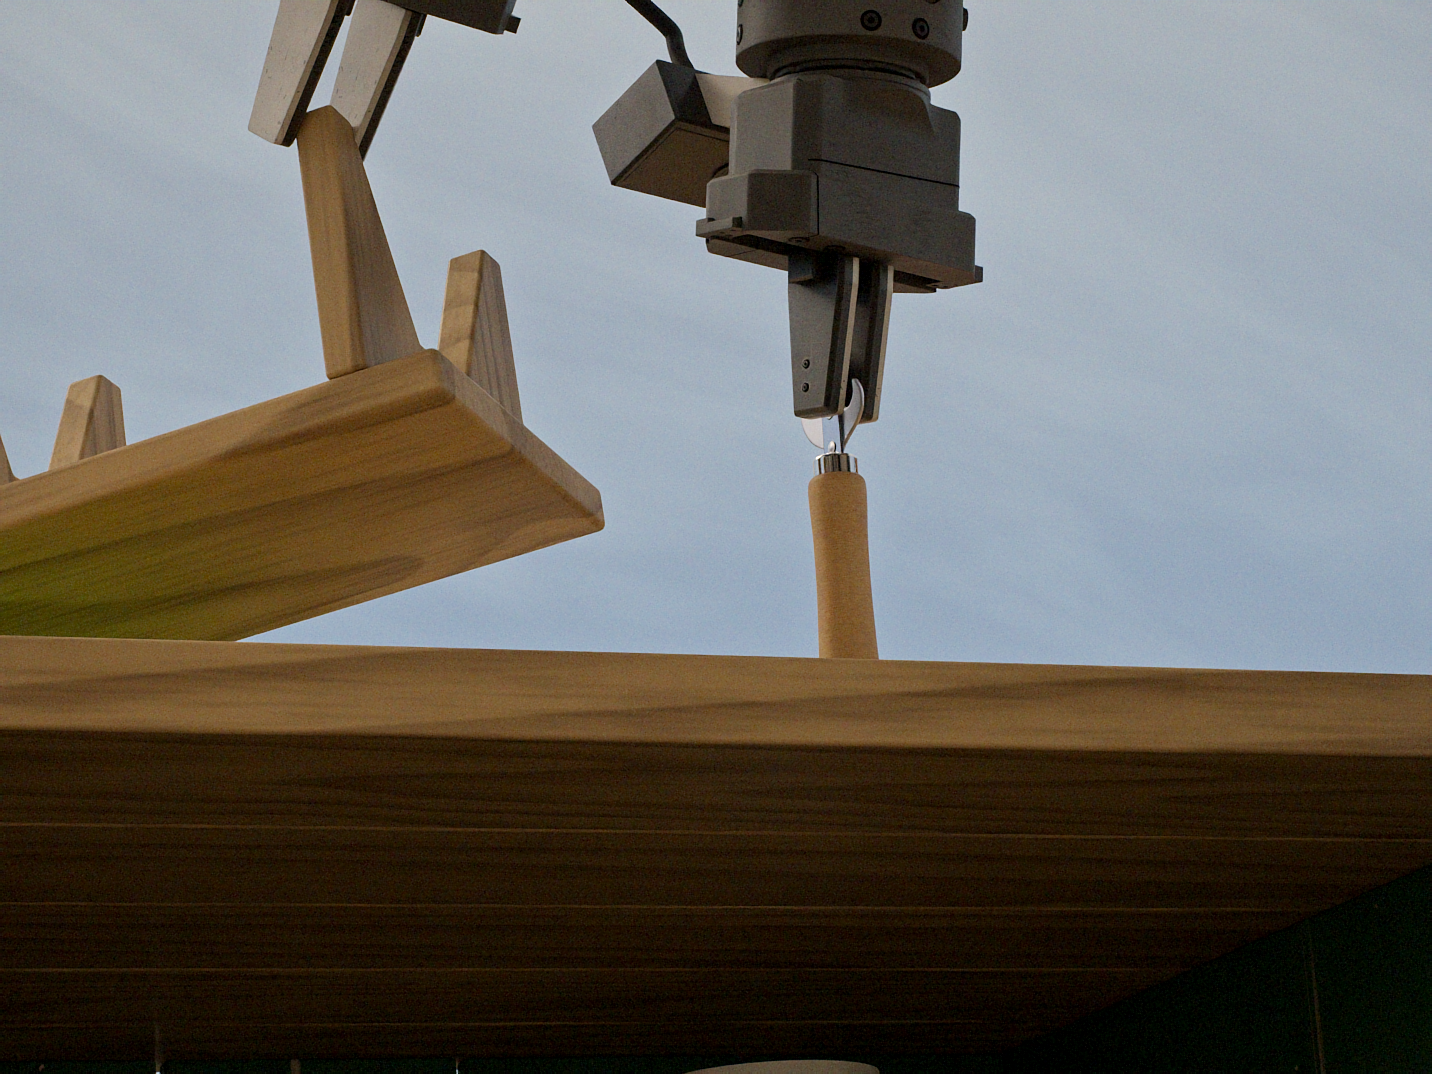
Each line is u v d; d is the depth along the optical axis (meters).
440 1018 1.688
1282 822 1.391
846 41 1.434
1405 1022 1.495
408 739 1.190
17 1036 1.667
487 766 1.231
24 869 1.339
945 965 1.636
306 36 1.343
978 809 1.338
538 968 1.589
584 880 1.416
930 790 1.304
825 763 1.256
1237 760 1.288
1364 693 1.300
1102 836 1.399
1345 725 1.294
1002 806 1.336
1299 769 1.307
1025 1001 1.739
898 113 1.446
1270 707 1.286
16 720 1.148
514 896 1.437
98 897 1.393
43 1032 1.661
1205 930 1.593
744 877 1.428
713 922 1.510
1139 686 1.273
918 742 1.241
